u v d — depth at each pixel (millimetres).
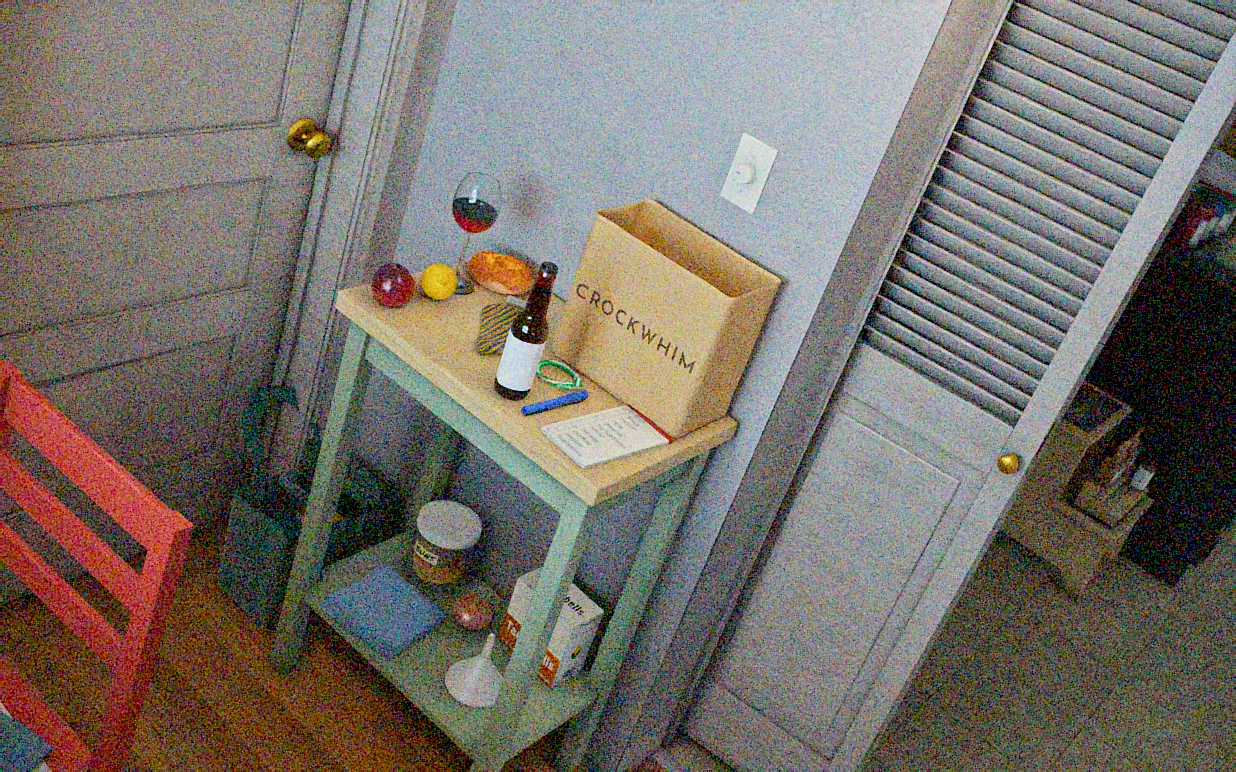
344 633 2466
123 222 2282
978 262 2210
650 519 2444
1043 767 3110
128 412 2535
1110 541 3674
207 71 2248
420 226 2639
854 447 2412
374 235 2600
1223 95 1933
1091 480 3741
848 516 2458
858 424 2395
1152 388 3926
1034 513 3814
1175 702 3506
